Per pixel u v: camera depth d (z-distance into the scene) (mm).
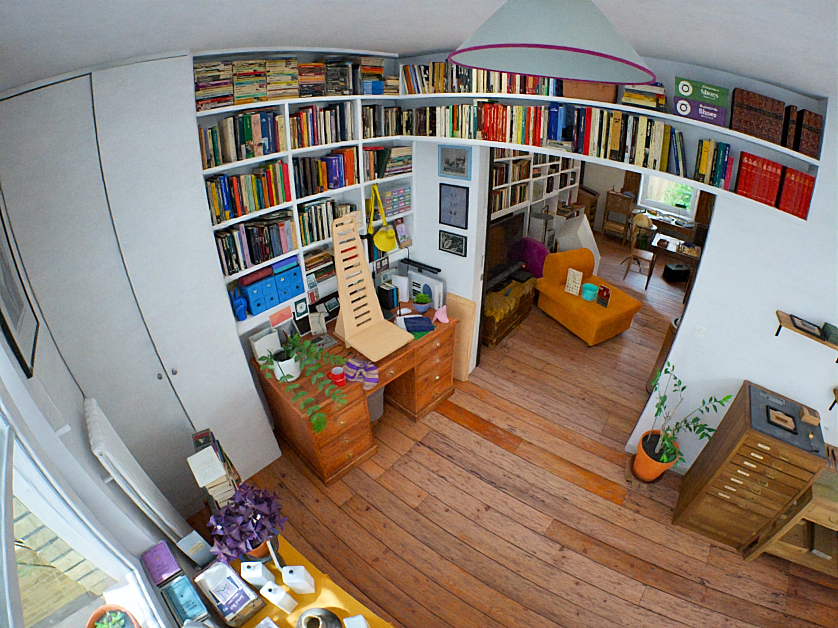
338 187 2316
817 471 1075
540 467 2480
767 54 708
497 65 924
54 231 975
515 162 4519
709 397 1930
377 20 1296
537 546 1924
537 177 4705
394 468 2509
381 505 2232
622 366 3451
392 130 2483
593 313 3516
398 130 2526
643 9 788
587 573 1707
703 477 1739
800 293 1315
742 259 1527
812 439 1173
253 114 1728
